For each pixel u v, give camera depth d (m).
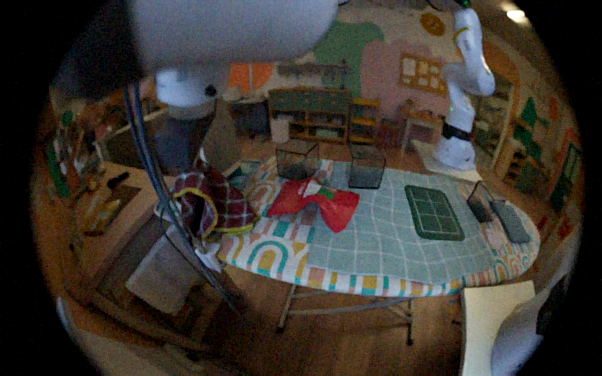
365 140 2.777
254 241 0.294
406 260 0.252
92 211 0.327
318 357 0.675
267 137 3.220
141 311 0.515
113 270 0.242
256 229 0.316
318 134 2.934
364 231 0.309
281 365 0.628
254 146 2.889
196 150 0.176
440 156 0.520
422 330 0.711
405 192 0.398
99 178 0.537
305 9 0.059
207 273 0.248
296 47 0.087
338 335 0.785
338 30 2.055
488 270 0.195
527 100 1.129
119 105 3.659
